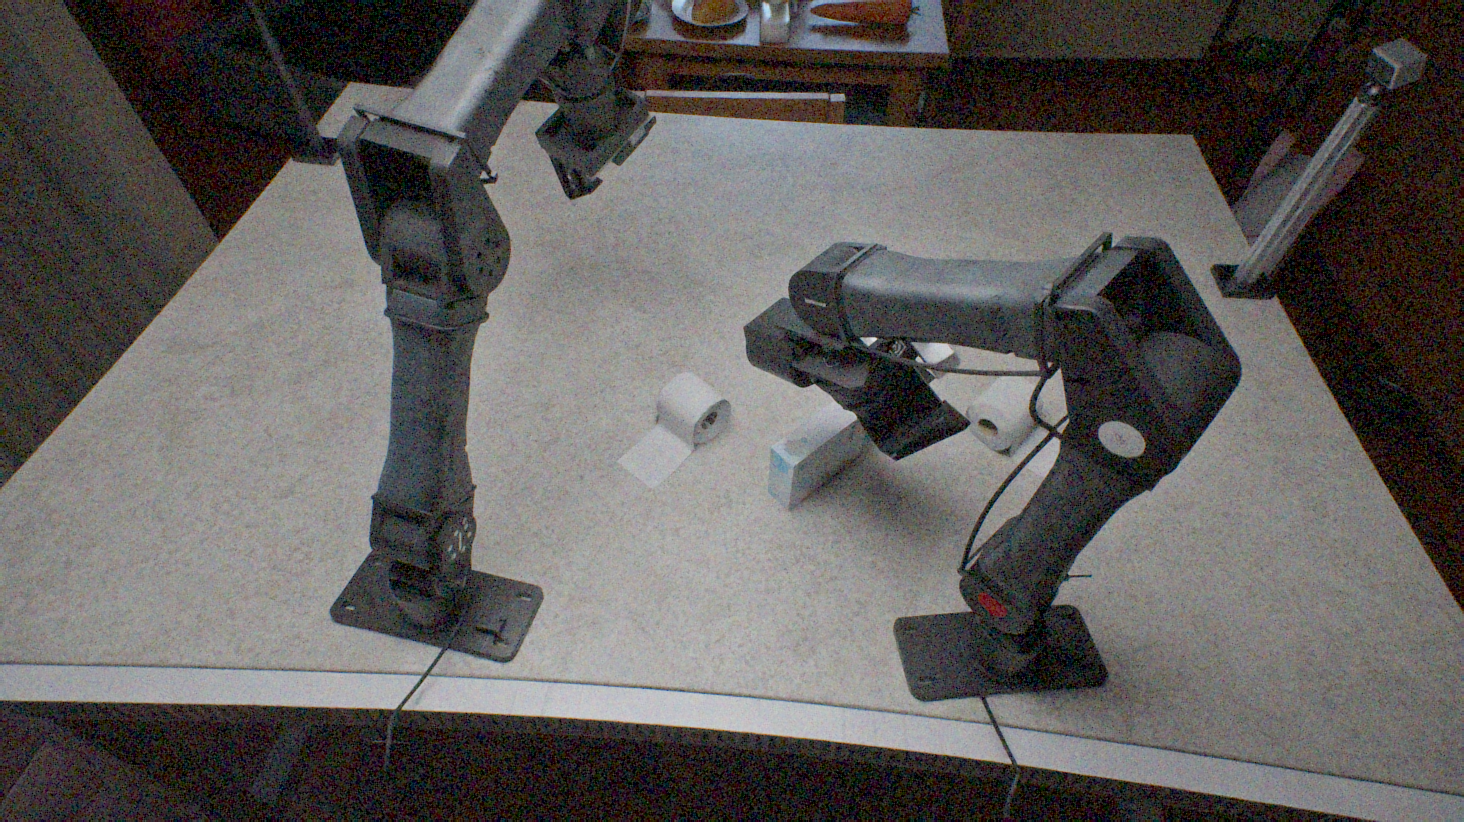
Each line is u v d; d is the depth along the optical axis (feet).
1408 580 2.846
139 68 10.508
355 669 2.547
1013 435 3.021
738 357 3.454
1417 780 2.440
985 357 3.484
